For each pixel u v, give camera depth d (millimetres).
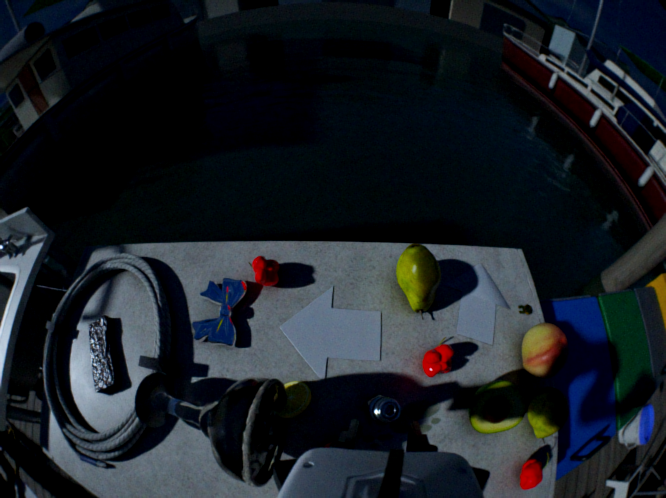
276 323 327
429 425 245
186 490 206
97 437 210
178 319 333
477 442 223
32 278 307
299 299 343
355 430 164
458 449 223
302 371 293
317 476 92
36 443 637
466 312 317
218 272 371
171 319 333
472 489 64
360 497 74
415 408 259
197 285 360
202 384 285
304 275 362
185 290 357
